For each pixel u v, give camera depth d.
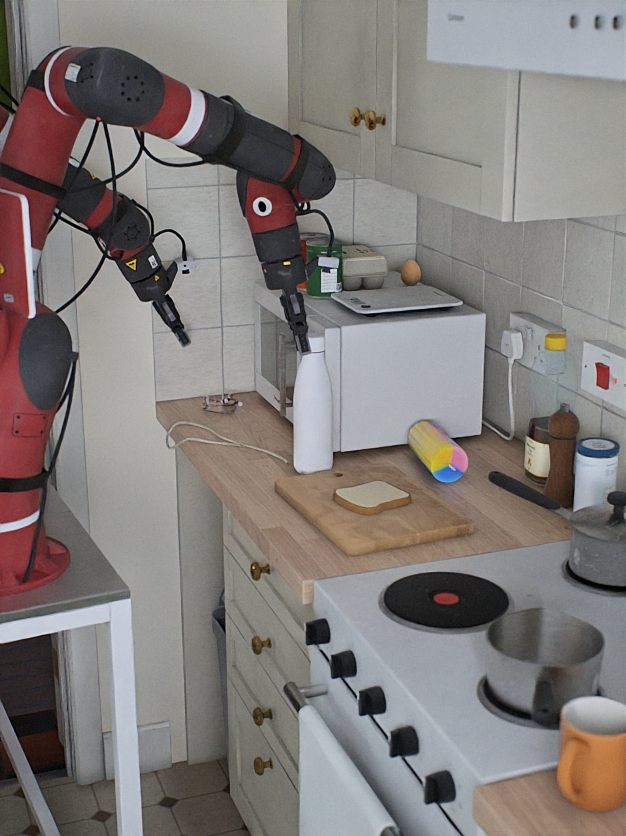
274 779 2.341
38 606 1.772
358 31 2.306
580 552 1.887
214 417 2.671
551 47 1.433
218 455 2.447
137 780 1.919
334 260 2.245
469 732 1.515
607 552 1.855
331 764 1.702
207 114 1.908
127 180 2.622
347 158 2.402
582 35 1.371
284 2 2.627
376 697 1.673
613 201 1.911
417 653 1.699
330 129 2.472
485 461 2.412
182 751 3.063
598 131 1.868
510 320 2.427
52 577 1.847
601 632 1.754
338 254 2.550
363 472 2.300
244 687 2.476
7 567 1.826
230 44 2.614
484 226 2.568
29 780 2.764
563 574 1.923
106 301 2.681
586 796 1.362
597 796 1.359
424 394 2.450
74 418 2.717
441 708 1.567
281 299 2.250
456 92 1.968
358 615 1.804
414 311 2.438
